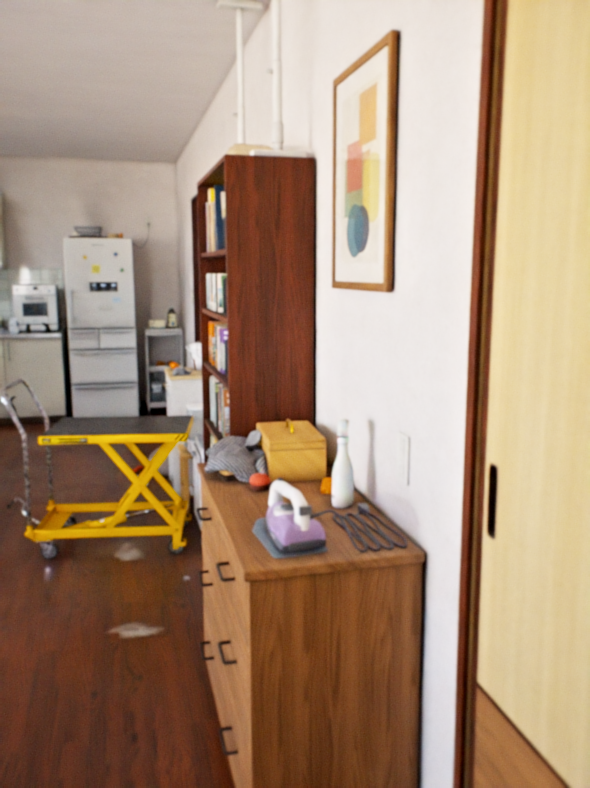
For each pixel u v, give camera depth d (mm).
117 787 2016
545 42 1137
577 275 1079
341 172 2059
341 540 1689
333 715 1633
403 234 1689
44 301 6709
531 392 1211
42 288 6686
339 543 1671
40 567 3485
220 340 2785
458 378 1447
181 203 6885
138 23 3158
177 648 2737
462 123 1389
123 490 4687
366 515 1850
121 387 6742
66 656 2687
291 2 2592
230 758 1923
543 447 1184
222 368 2767
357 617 1608
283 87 2761
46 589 3246
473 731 1472
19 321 6682
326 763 1649
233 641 1782
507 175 1257
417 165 1597
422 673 1694
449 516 1515
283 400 2455
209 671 2355
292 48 2606
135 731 2253
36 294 6683
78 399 6661
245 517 1846
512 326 1260
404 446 1722
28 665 2630
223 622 1954
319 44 2281
